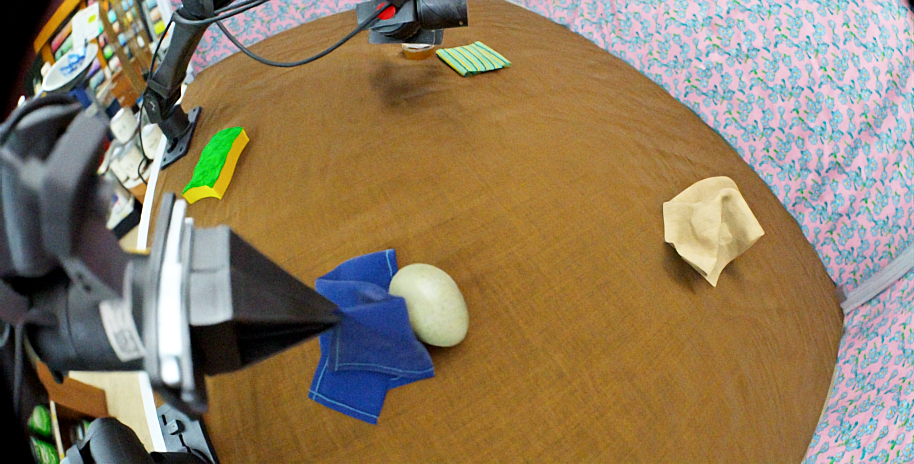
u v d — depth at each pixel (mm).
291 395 221
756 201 408
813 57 225
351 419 219
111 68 1127
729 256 307
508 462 211
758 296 306
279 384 224
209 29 493
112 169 845
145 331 62
